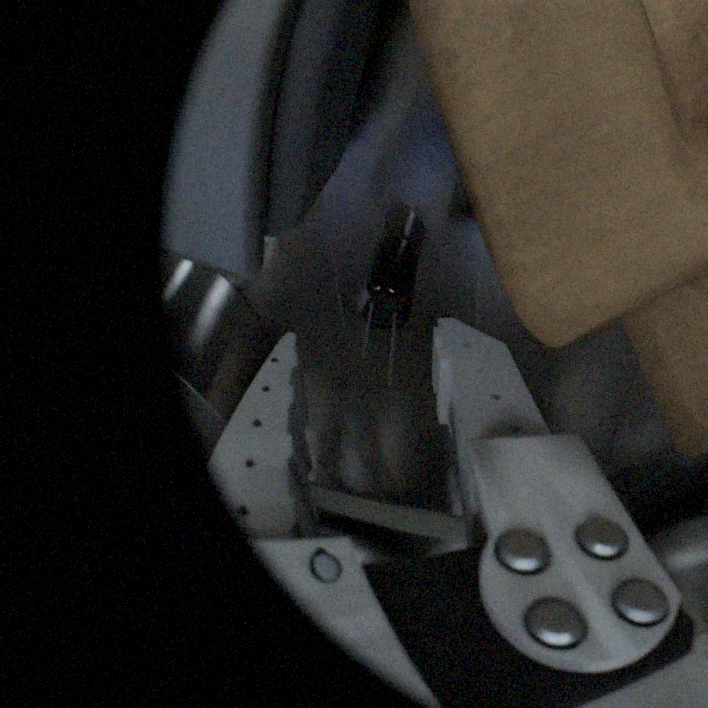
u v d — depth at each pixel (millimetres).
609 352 181
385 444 167
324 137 73
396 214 122
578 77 55
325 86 63
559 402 187
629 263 59
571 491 54
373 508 115
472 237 136
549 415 189
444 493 198
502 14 56
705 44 83
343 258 121
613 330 175
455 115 59
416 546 221
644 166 55
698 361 146
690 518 234
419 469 182
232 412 83
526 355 168
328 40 57
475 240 137
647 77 61
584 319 63
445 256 135
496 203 59
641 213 56
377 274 109
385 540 208
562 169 56
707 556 196
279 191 63
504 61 56
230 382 87
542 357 171
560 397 186
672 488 261
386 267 111
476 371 87
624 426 210
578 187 56
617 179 55
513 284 60
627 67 57
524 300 61
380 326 110
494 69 57
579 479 56
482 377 86
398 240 124
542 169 57
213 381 78
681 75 79
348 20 62
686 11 89
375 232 122
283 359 65
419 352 150
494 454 55
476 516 58
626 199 55
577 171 56
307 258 115
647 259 59
